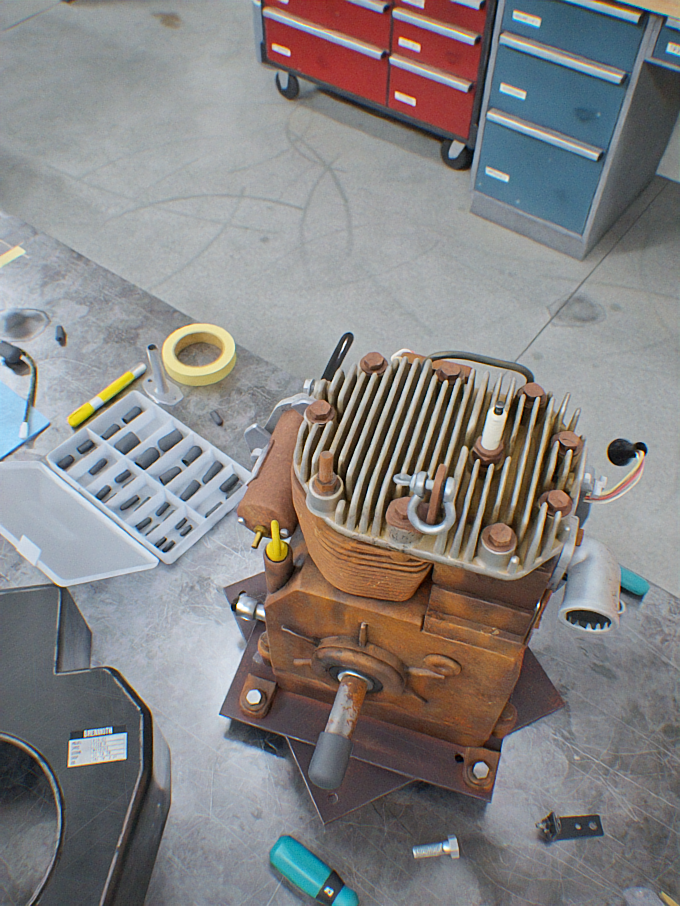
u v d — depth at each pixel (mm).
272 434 800
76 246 2829
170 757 906
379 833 860
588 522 2160
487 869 840
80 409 1186
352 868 840
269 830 861
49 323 1319
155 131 3264
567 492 592
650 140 2726
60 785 767
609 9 2150
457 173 3105
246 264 2778
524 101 2504
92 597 1024
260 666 929
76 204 2973
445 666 720
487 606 638
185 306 2650
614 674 968
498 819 869
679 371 2492
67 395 1226
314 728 887
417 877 835
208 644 987
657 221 2937
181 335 1271
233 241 2852
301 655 812
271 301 2668
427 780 855
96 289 1369
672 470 2265
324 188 3042
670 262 2800
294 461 617
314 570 708
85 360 1270
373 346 2547
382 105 3069
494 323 2613
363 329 2592
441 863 843
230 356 1245
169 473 1115
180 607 1016
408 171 3111
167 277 2735
